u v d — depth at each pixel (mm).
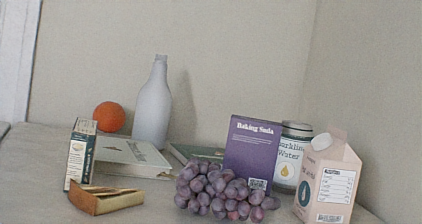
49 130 1186
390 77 1018
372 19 1111
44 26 1286
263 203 755
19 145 1006
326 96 1284
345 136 808
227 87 1394
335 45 1270
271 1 1383
